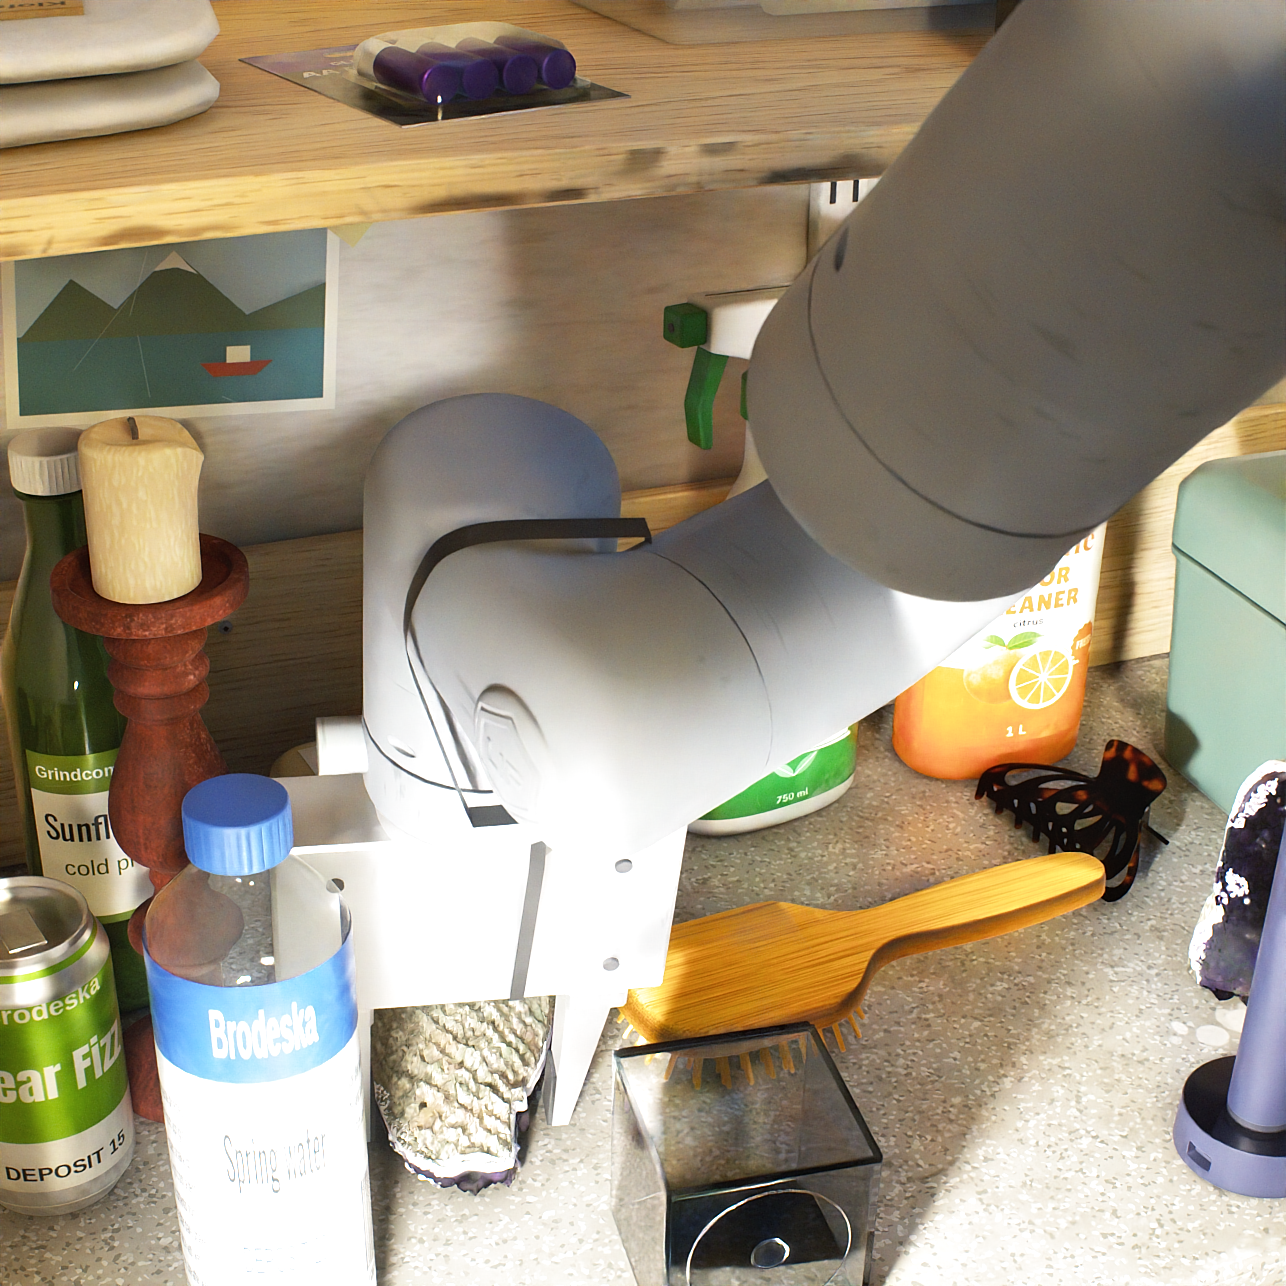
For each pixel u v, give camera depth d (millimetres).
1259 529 975
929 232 385
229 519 970
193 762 779
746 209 998
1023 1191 802
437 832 658
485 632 559
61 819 839
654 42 774
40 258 880
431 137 636
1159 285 353
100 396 917
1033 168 357
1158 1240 777
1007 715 1060
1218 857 1016
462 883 701
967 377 391
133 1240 768
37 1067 737
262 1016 623
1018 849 1021
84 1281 748
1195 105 331
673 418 1034
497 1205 791
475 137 637
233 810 619
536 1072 829
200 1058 632
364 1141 683
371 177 607
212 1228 666
